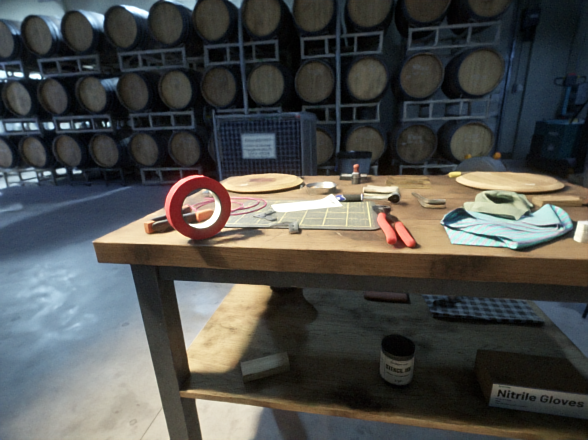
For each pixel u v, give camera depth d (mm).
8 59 5173
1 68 5668
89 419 1150
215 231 635
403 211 758
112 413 1171
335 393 766
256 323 1042
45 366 1415
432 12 4013
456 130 4345
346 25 4441
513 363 746
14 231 3324
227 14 4421
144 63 6039
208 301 1884
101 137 5351
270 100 4691
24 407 1210
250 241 604
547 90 6618
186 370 820
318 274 628
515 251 518
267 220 713
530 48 6440
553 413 689
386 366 768
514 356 767
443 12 3946
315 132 4428
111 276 2244
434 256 526
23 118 5526
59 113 5278
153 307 715
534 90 6573
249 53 5242
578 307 1697
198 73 5069
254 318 1069
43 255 2663
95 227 3358
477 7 3919
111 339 1579
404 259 536
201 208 851
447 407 718
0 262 2553
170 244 607
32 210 4164
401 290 609
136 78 4927
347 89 4477
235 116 3410
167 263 622
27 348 1536
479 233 594
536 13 6056
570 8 6132
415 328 989
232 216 756
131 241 627
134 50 4832
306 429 1083
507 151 7111
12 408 1207
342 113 7447
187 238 632
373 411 715
